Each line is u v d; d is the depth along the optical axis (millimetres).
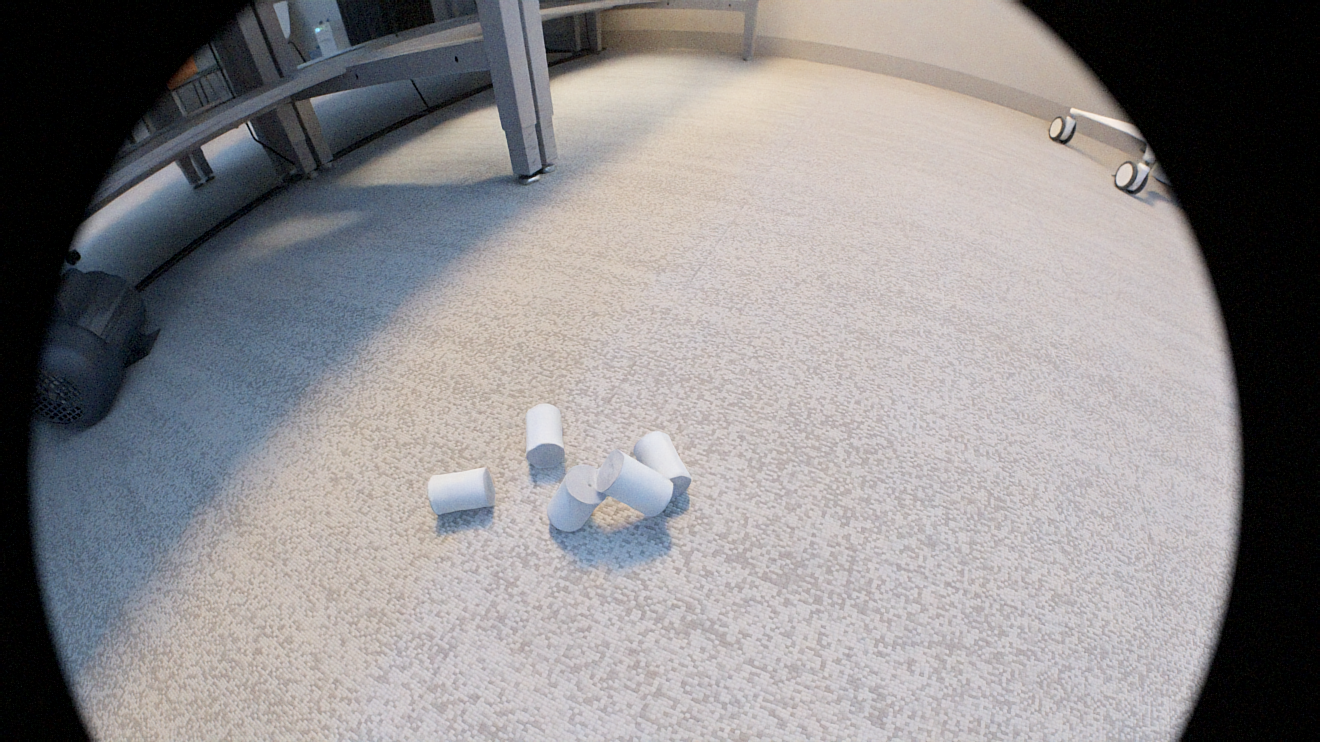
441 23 1289
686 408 446
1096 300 566
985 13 1254
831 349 490
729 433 425
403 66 667
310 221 825
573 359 495
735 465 404
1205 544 317
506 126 713
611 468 331
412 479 410
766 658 307
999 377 461
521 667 310
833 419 431
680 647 315
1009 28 1250
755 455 409
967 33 1358
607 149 912
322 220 817
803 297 550
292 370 521
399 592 346
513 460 418
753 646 313
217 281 718
